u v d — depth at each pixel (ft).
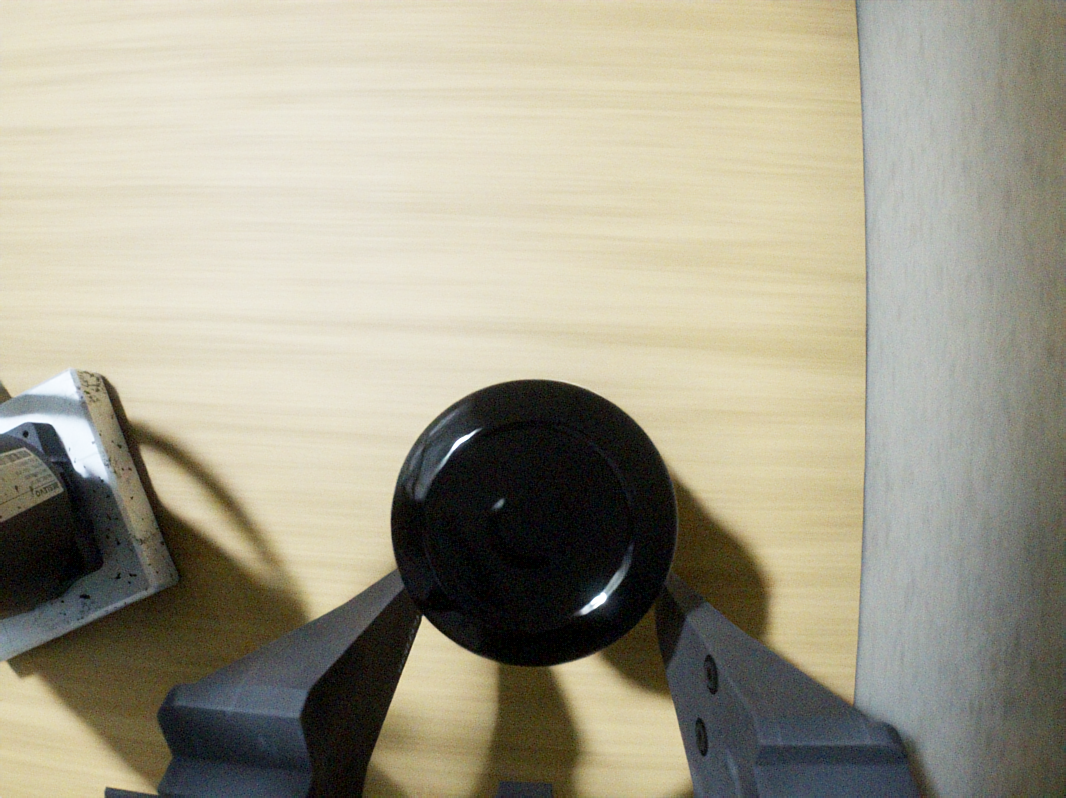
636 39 0.826
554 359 0.802
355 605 0.537
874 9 0.771
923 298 0.662
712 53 0.821
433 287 0.813
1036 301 0.486
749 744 0.411
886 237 0.747
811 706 0.417
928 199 0.654
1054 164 0.464
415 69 0.834
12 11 0.867
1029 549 0.481
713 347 0.795
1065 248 0.454
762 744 0.390
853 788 0.384
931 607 0.616
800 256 0.799
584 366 0.800
